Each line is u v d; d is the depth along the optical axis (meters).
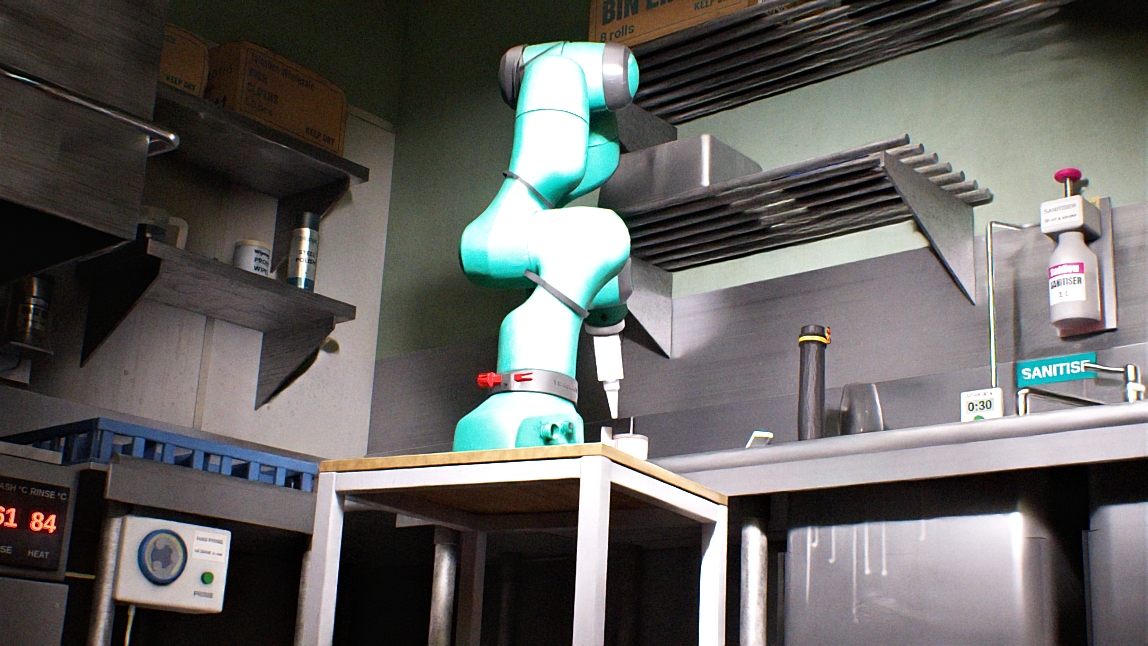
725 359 3.146
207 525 2.669
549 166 2.067
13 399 3.108
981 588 1.946
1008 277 2.746
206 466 2.773
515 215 2.056
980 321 2.762
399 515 2.656
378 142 4.074
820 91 3.153
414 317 3.875
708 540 2.009
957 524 1.992
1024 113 2.809
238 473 2.902
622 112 3.251
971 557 1.967
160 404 3.414
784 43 2.997
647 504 2.049
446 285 3.820
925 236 2.889
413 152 4.054
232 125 3.326
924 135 2.949
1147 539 1.817
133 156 2.620
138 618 3.179
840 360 2.950
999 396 2.644
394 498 2.023
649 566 3.145
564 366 1.994
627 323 3.361
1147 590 1.802
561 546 3.146
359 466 1.895
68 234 2.748
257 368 3.641
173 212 3.523
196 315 3.528
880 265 2.942
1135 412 1.795
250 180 3.648
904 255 2.910
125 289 3.216
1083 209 2.578
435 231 3.905
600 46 2.215
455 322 3.761
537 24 3.836
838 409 2.884
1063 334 2.632
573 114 2.102
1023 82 2.827
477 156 3.866
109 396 3.316
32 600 2.372
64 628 3.148
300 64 3.901
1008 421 1.906
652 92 3.231
